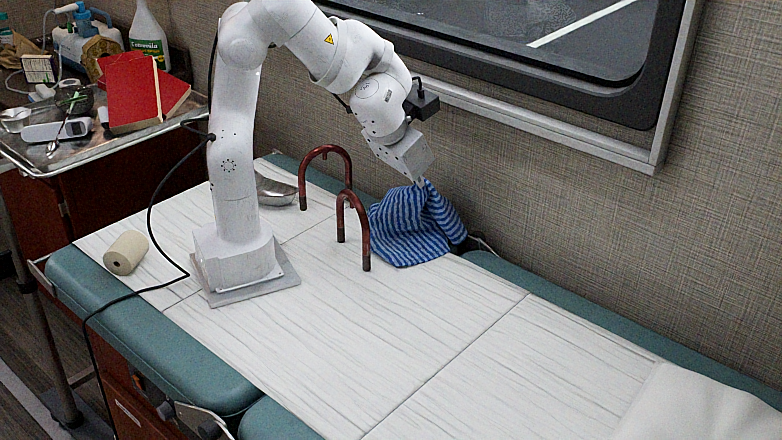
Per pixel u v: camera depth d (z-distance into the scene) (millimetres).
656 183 1212
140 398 1467
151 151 2068
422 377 1153
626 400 1113
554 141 1317
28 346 2354
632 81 1197
